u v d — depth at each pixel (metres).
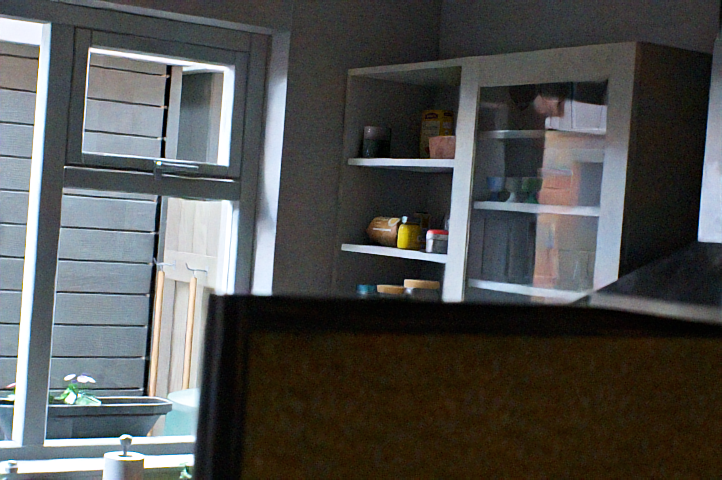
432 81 3.699
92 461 3.454
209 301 1.444
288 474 1.522
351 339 1.558
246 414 1.488
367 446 1.579
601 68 2.818
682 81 2.809
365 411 1.574
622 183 2.746
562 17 3.431
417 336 1.609
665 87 2.783
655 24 3.148
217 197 3.661
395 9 3.799
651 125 2.768
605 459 1.788
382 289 3.564
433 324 1.572
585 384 1.761
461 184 3.211
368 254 3.764
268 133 3.692
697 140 2.844
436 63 3.356
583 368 1.757
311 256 3.696
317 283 3.712
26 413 3.403
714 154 2.580
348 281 3.733
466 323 1.599
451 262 3.228
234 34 3.660
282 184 3.633
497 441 1.686
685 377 1.862
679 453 1.864
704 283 2.460
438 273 3.793
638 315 1.751
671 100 2.795
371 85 3.736
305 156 3.667
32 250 3.402
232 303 1.426
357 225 3.739
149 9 3.399
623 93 2.758
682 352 1.855
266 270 3.659
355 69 3.679
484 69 3.159
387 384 1.589
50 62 3.383
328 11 3.679
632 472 1.817
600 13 3.311
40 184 3.388
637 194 2.758
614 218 2.760
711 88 2.596
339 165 3.728
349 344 1.557
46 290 3.413
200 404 1.449
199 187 3.630
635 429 1.815
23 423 3.401
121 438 3.301
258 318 1.445
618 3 3.258
